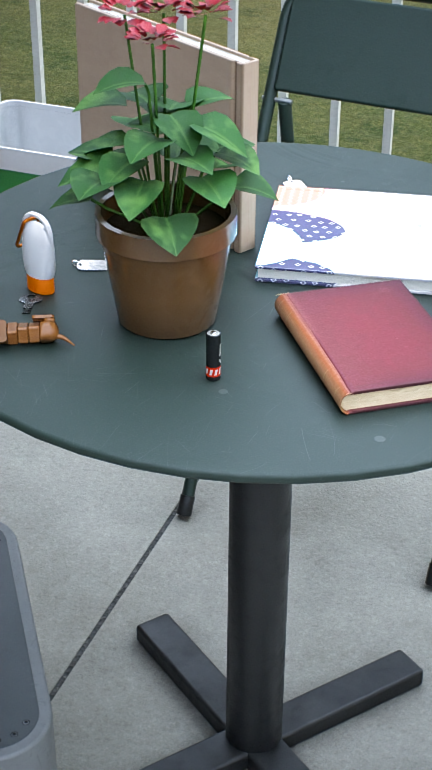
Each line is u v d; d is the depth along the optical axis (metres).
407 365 1.301
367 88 2.187
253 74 1.455
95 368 1.340
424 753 1.887
